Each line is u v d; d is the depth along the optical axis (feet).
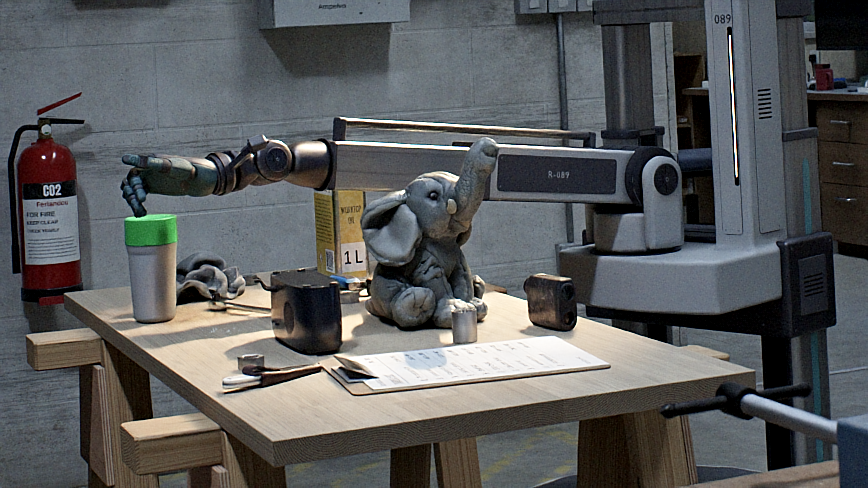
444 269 8.117
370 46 15.548
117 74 14.637
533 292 7.931
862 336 19.285
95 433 8.812
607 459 7.696
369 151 8.857
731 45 9.761
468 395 6.558
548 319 7.835
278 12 14.703
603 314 10.753
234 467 6.557
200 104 14.914
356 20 14.979
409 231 8.063
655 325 10.847
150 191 8.380
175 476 14.616
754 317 9.967
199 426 6.654
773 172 9.871
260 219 15.093
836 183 25.992
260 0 15.036
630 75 10.831
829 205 25.734
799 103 10.130
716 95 9.843
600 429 7.653
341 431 6.078
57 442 14.341
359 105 15.489
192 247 14.846
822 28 28.740
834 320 10.121
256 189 15.088
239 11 15.077
